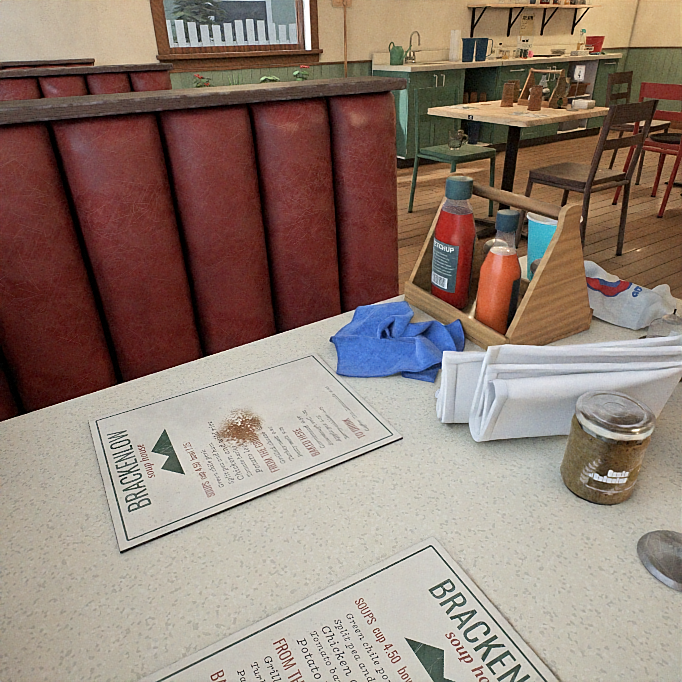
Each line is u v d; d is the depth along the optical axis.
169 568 0.452
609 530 0.476
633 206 3.960
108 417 0.630
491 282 0.728
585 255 3.116
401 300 0.900
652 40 6.915
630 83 4.627
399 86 1.273
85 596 0.431
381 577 0.435
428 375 0.695
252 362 0.738
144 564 0.456
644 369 0.517
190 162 1.074
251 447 0.578
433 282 0.846
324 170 1.239
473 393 0.560
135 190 1.025
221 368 0.726
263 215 1.247
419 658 0.378
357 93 1.225
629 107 2.579
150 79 2.536
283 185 1.198
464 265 0.798
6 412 1.045
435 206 4.082
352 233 1.349
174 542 0.475
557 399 0.518
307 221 1.248
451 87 3.706
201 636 0.400
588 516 0.490
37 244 0.963
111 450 0.579
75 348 1.054
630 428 0.458
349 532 0.481
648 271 2.889
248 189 1.154
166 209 1.080
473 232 0.780
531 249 0.931
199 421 0.620
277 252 1.268
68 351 1.046
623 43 7.093
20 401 1.137
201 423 0.616
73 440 0.601
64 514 0.507
